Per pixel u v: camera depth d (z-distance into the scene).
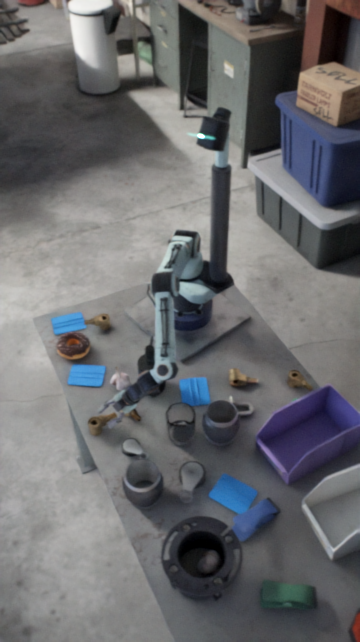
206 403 1.727
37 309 3.241
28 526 2.356
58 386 2.858
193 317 1.899
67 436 2.655
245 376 1.773
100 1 4.768
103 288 3.359
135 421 1.690
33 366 2.950
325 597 1.343
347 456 1.603
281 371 1.817
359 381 2.864
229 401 1.613
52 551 2.283
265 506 1.452
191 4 4.109
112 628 2.085
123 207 3.929
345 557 1.408
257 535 1.448
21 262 3.530
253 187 4.088
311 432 1.654
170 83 4.918
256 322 1.968
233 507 1.496
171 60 4.757
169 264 1.546
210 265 1.757
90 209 3.916
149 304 2.010
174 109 4.941
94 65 4.955
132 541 1.440
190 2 4.115
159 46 4.879
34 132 4.677
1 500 2.436
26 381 2.882
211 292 1.789
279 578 1.374
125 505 1.507
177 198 3.999
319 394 1.628
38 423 2.706
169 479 1.558
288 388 1.770
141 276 3.430
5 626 2.093
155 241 3.664
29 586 2.190
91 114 4.889
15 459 2.573
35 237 3.704
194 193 4.041
